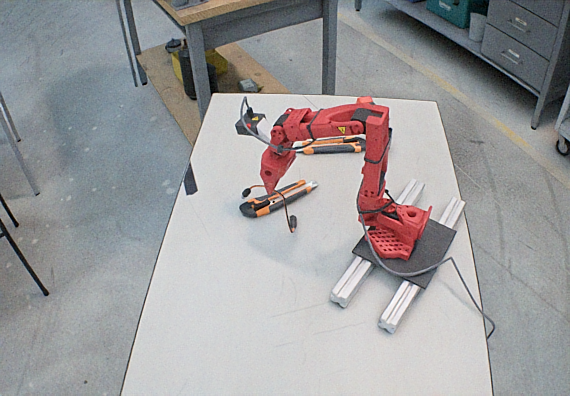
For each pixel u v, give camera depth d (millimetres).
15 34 3500
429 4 2781
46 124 2423
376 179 703
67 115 2470
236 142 1071
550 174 2012
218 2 1276
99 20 3439
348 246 853
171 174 2080
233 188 967
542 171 2028
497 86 2553
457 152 2133
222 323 747
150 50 2505
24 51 3193
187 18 1233
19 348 1442
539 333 1438
